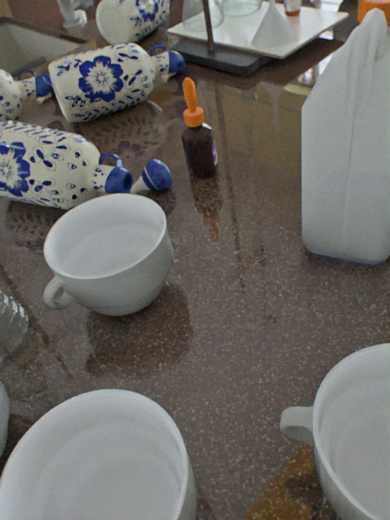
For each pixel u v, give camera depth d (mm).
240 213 569
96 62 736
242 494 344
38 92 821
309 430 318
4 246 597
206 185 621
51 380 441
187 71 884
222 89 809
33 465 320
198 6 1141
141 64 754
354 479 333
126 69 747
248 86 802
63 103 737
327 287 468
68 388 432
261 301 469
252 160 644
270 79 807
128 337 463
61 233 477
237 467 359
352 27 907
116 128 771
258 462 359
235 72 829
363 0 390
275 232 536
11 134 588
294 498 337
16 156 574
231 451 368
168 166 667
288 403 388
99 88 740
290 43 829
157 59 791
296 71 813
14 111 801
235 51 860
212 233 552
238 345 436
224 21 958
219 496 346
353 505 254
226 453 367
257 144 671
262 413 386
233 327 452
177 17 1108
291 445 364
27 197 598
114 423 350
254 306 466
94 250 514
